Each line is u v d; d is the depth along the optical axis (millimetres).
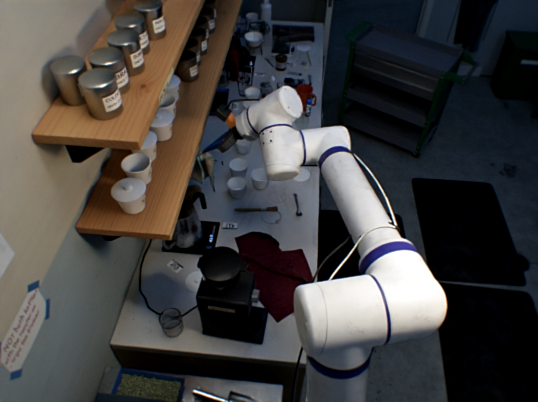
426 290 828
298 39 2892
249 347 1512
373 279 849
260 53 2800
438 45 3160
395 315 809
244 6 4038
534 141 3651
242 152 2150
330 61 4450
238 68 2549
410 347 2462
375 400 2271
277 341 1527
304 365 1487
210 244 1772
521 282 2737
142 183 1225
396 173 3382
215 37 1916
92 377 1408
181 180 1336
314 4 3961
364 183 1096
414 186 3284
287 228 1858
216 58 1802
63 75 981
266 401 1434
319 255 2858
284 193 1993
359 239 983
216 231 1817
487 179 3347
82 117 1016
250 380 1639
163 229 1210
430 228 3013
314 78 2616
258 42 2686
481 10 3734
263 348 1510
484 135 3694
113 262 1506
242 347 1512
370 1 5376
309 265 1735
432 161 3475
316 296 816
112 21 1329
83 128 990
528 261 2851
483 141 3642
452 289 2697
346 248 2894
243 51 2814
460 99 4033
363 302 810
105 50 1043
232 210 1923
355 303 808
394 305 812
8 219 925
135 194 1196
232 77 2531
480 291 2689
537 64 3745
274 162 1232
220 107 1363
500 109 3939
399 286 831
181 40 1254
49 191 1075
